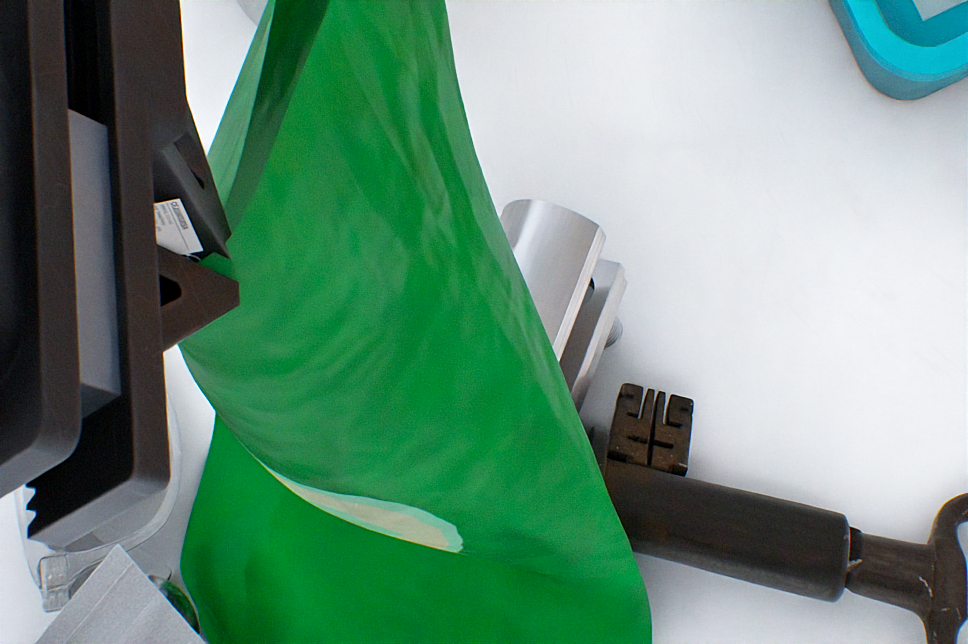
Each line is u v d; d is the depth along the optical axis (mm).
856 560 513
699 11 587
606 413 547
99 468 268
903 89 561
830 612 527
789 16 586
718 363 551
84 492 270
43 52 275
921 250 561
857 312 555
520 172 571
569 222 517
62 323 260
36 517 276
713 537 509
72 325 262
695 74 580
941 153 570
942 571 515
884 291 557
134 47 293
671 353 552
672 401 531
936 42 578
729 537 509
